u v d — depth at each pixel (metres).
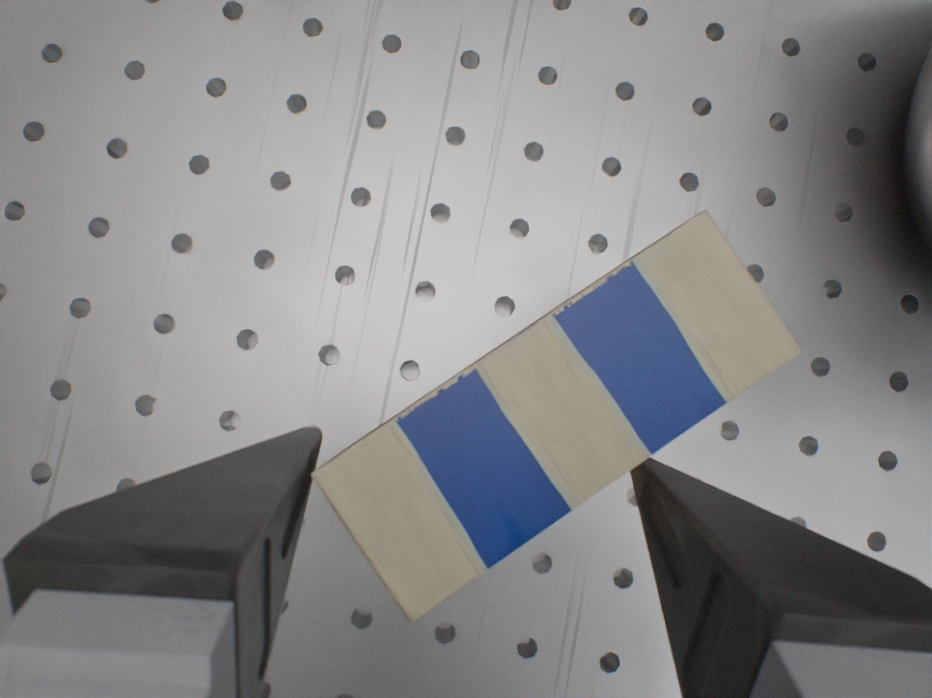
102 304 0.203
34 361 0.201
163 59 0.209
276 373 0.204
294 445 0.124
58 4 0.209
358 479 0.117
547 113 0.213
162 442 0.201
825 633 0.082
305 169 0.208
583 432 0.119
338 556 0.201
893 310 0.213
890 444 0.210
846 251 0.214
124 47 0.209
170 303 0.204
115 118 0.207
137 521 0.086
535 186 0.211
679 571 0.112
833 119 0.217
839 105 0.217
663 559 0.118
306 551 0.201
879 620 0.082
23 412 0.200
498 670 0.201
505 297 0.211
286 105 0.210
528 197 0.211
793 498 0.208
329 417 0.204
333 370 0.205
